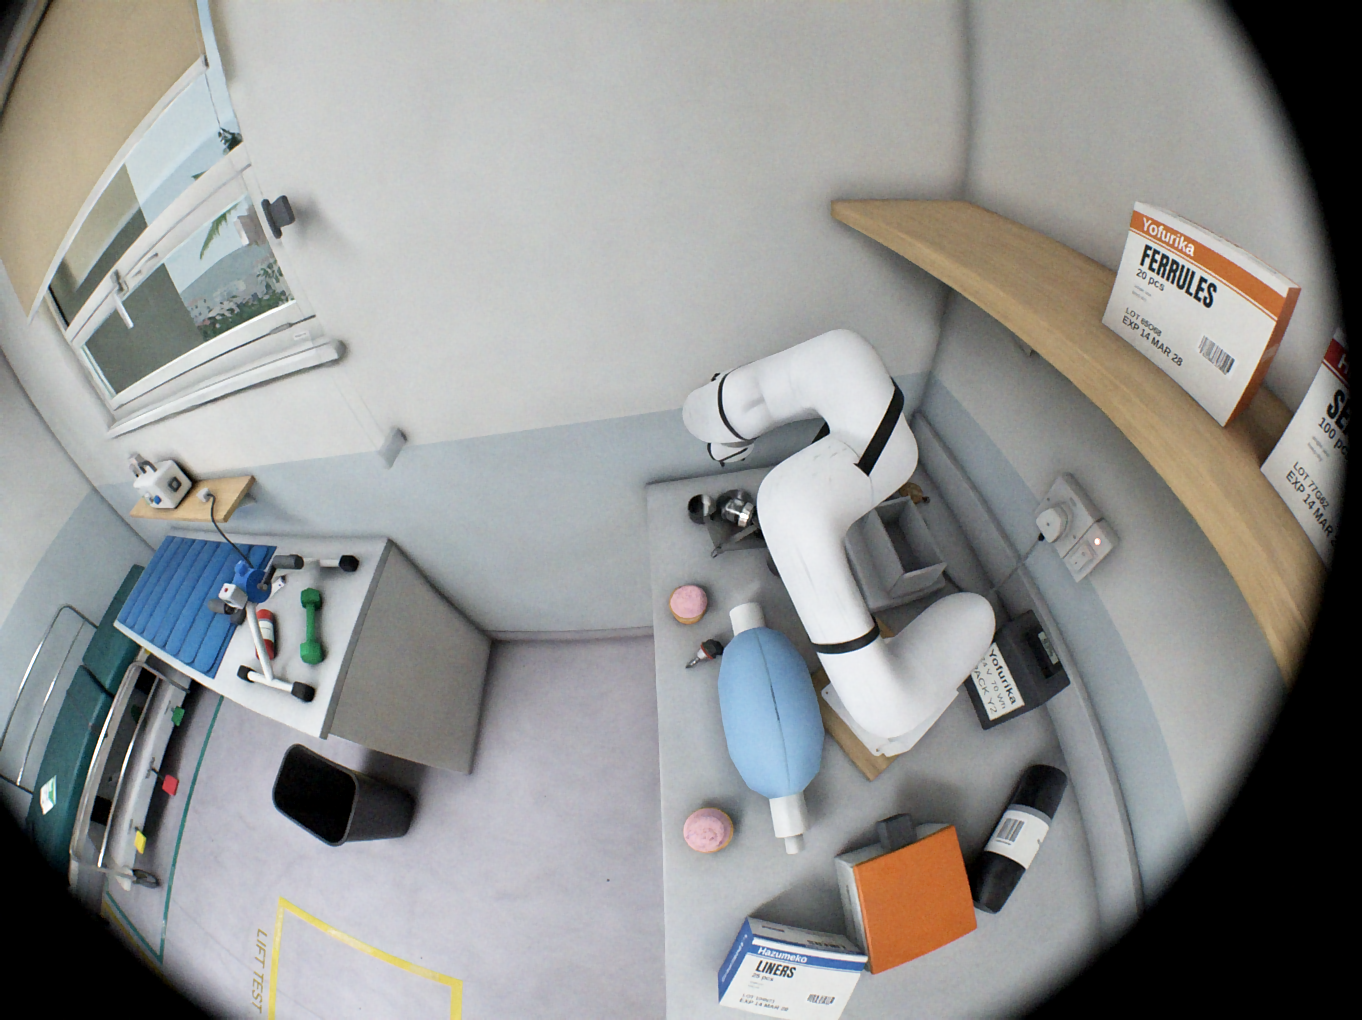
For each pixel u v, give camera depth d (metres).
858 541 0.604
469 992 0.364
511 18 0.363
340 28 0.335
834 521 0.280
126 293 0.571
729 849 0.314
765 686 0.393
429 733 0.927
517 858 0.789
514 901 0.664
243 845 0.620
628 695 1.234
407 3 0.332
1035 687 0.251
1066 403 0.344
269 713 0.594
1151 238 0.110
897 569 0.487
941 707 0.324
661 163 0.488
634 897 0.666
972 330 0.533
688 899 0.268
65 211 0.323
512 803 0.949
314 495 0.929
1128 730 0.145
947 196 0.476
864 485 0.293
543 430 0.773
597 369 0.690
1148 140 0.131
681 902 0.266
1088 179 0.232
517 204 0.521
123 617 0.758
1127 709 0.160
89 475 1.042
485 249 0.559
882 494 0.302
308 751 0.794
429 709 0.970
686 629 0.586
